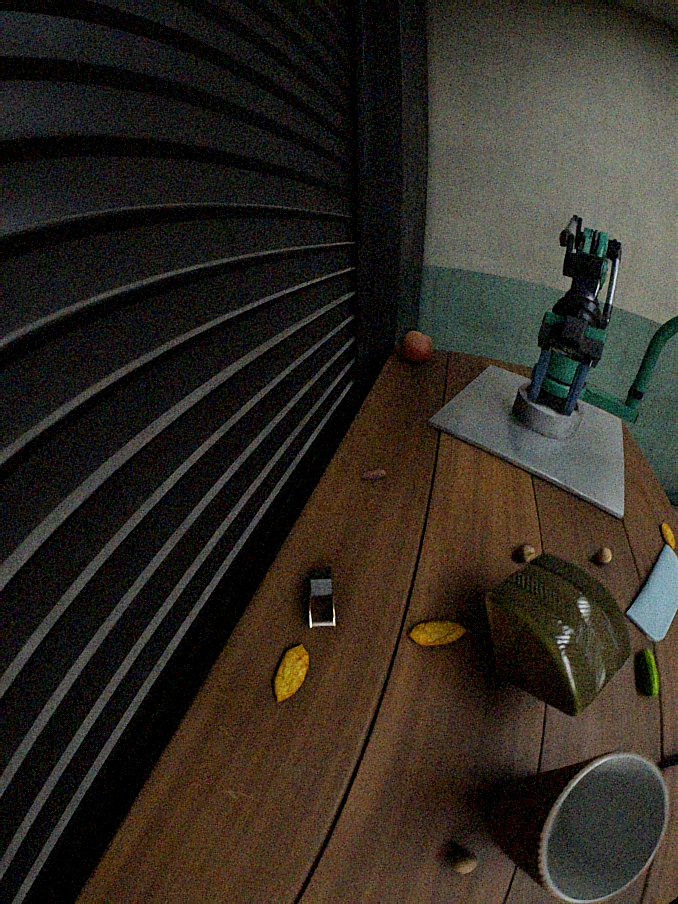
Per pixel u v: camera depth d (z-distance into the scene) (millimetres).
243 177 285
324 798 147
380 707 210
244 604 518
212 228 275
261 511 530
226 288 330
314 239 500
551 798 77
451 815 125
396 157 571
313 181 422
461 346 1481
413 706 208
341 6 248
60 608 181
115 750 224
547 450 462
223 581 458
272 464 529
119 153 143
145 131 151
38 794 100
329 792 151
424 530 369
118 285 196
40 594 169
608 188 735
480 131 824
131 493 265
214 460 390
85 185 134
